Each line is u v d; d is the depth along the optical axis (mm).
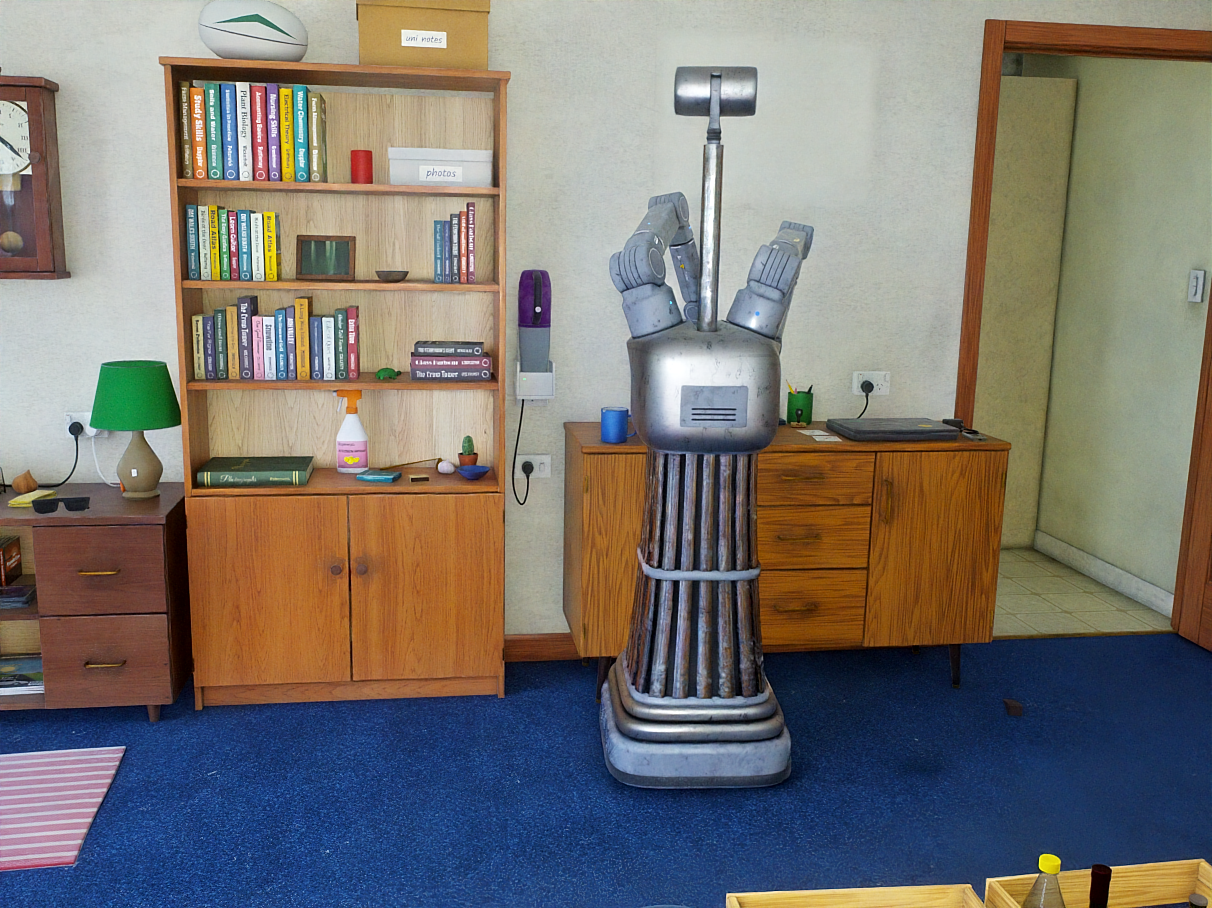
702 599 2871
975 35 3617
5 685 3199
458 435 3580
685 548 2858
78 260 3340
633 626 3052
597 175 3521
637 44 3466
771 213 3625
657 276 2856
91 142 3286
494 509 3328
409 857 2560
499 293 3233
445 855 2571
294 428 3500
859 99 3599
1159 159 4411
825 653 3895
